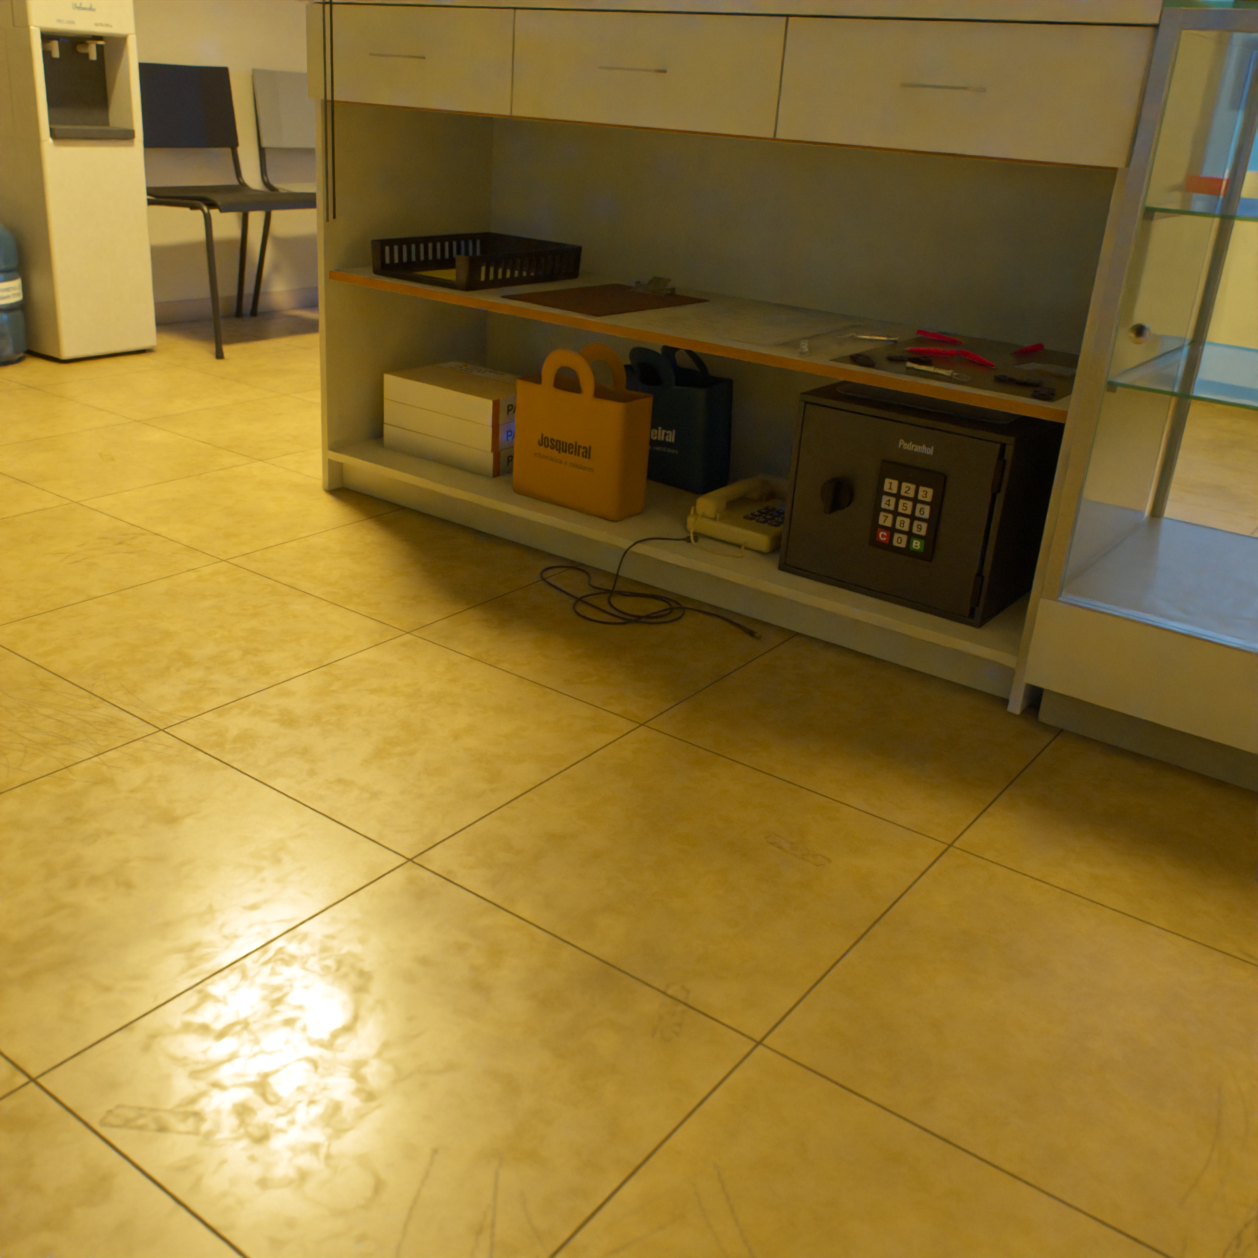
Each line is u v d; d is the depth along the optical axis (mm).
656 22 1899
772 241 2433
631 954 1298
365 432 2701
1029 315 2184
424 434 2590
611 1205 1005
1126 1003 1275
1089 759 1756
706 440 2457
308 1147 1040
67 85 3484
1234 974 1330
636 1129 1080
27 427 2963
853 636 2050
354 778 1587
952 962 1319
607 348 2319
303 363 3788
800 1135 1085
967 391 1801
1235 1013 1271
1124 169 1592
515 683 1865
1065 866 1501
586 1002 1226
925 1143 1086
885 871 1468
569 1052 1161
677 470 2508
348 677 1849
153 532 2362
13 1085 1082
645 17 1908
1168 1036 1233
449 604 2129
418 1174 1022
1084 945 1360
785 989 1262
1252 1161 1090
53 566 2176
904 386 1854
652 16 1900
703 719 1796
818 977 1283
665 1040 1184
